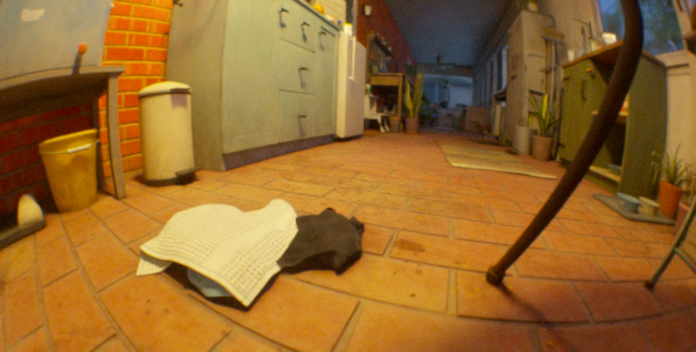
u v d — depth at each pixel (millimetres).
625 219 485
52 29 185
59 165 349
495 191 751
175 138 678
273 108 1084
